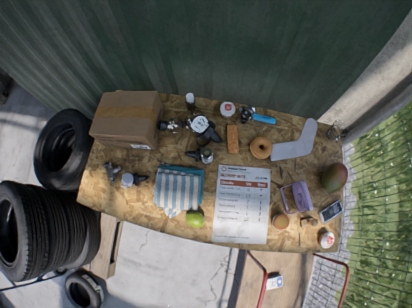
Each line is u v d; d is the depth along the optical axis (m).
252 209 0.627
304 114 0.928
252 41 0.582
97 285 1.080
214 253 1.242
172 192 0.637
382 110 0.657
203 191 0.659
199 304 1.089
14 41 0.560
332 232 0.570
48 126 0.962
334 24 0.384
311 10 0.383
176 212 0.631
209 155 0.633
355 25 0.352
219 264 1.209
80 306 0.886
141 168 0.697
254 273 1.011
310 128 0.727
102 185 0.677
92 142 0.973
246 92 0.879
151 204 0.648
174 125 0.697
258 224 0.607
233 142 0.704
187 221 0.578
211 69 0.769
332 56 0.510
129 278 1.169
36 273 0.504
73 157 0.868
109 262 1.104
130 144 0.675
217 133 0.690
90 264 1.088
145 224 0.622
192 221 0.566
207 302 1.094
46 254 0.588
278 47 0.563
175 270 1.201
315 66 0.583
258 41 0.569
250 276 1.005
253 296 0.948
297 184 0.546
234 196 0.647
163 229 0.615
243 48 0.626
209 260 1.224
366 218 1.157
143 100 0.641
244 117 0.692
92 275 1.160
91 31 0.591
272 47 0.571
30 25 0.481
